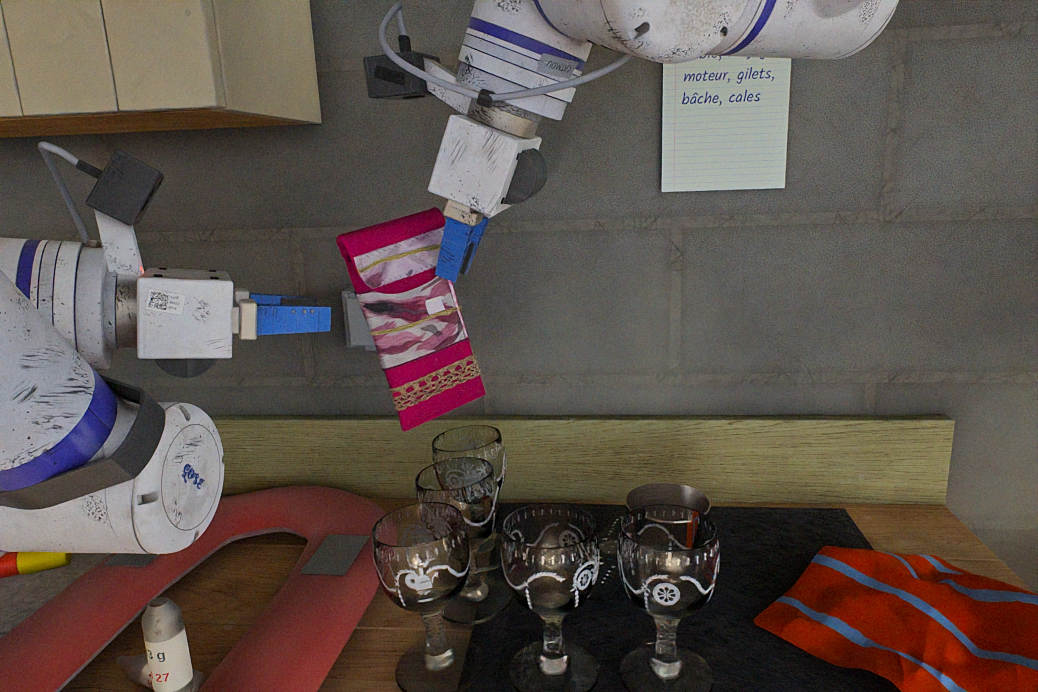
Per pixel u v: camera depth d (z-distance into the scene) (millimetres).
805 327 912
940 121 837
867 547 828
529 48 528
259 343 992
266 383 1007
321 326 572
